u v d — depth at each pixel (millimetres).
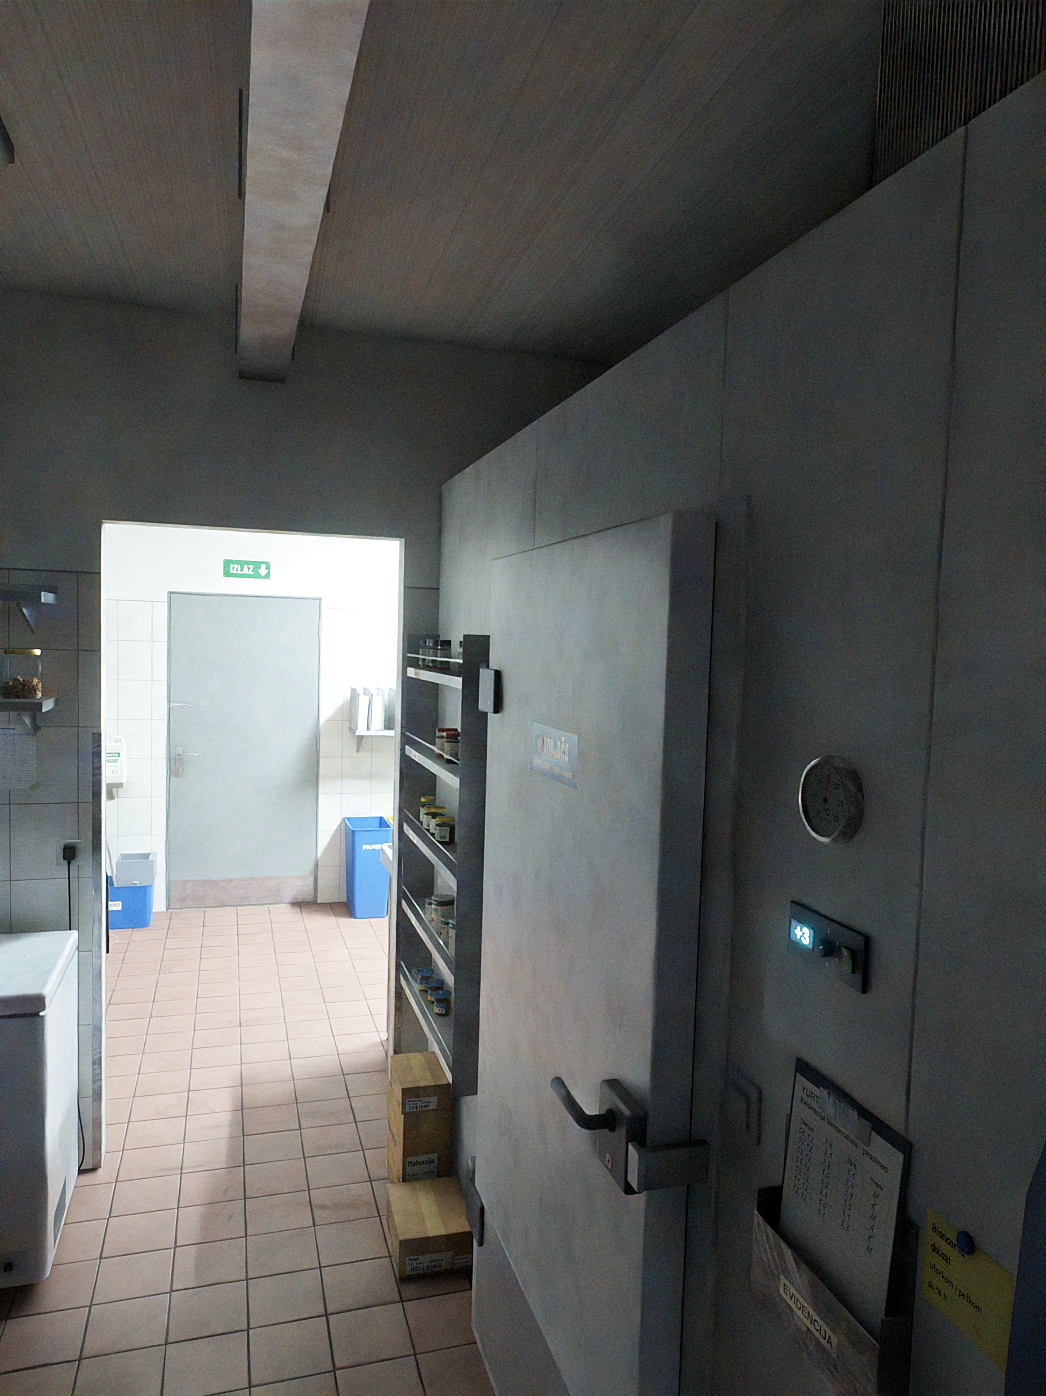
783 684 1315
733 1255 1430
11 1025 2566
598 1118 1528
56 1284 2692
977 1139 969
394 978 3548
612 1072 1634
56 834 3163
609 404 1929
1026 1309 763
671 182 2182
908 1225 1061
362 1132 3566
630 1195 1558
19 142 2091
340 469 3350
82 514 3116
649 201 2279
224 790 6350
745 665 1412
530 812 2090
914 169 1071
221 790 6344
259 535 6297
